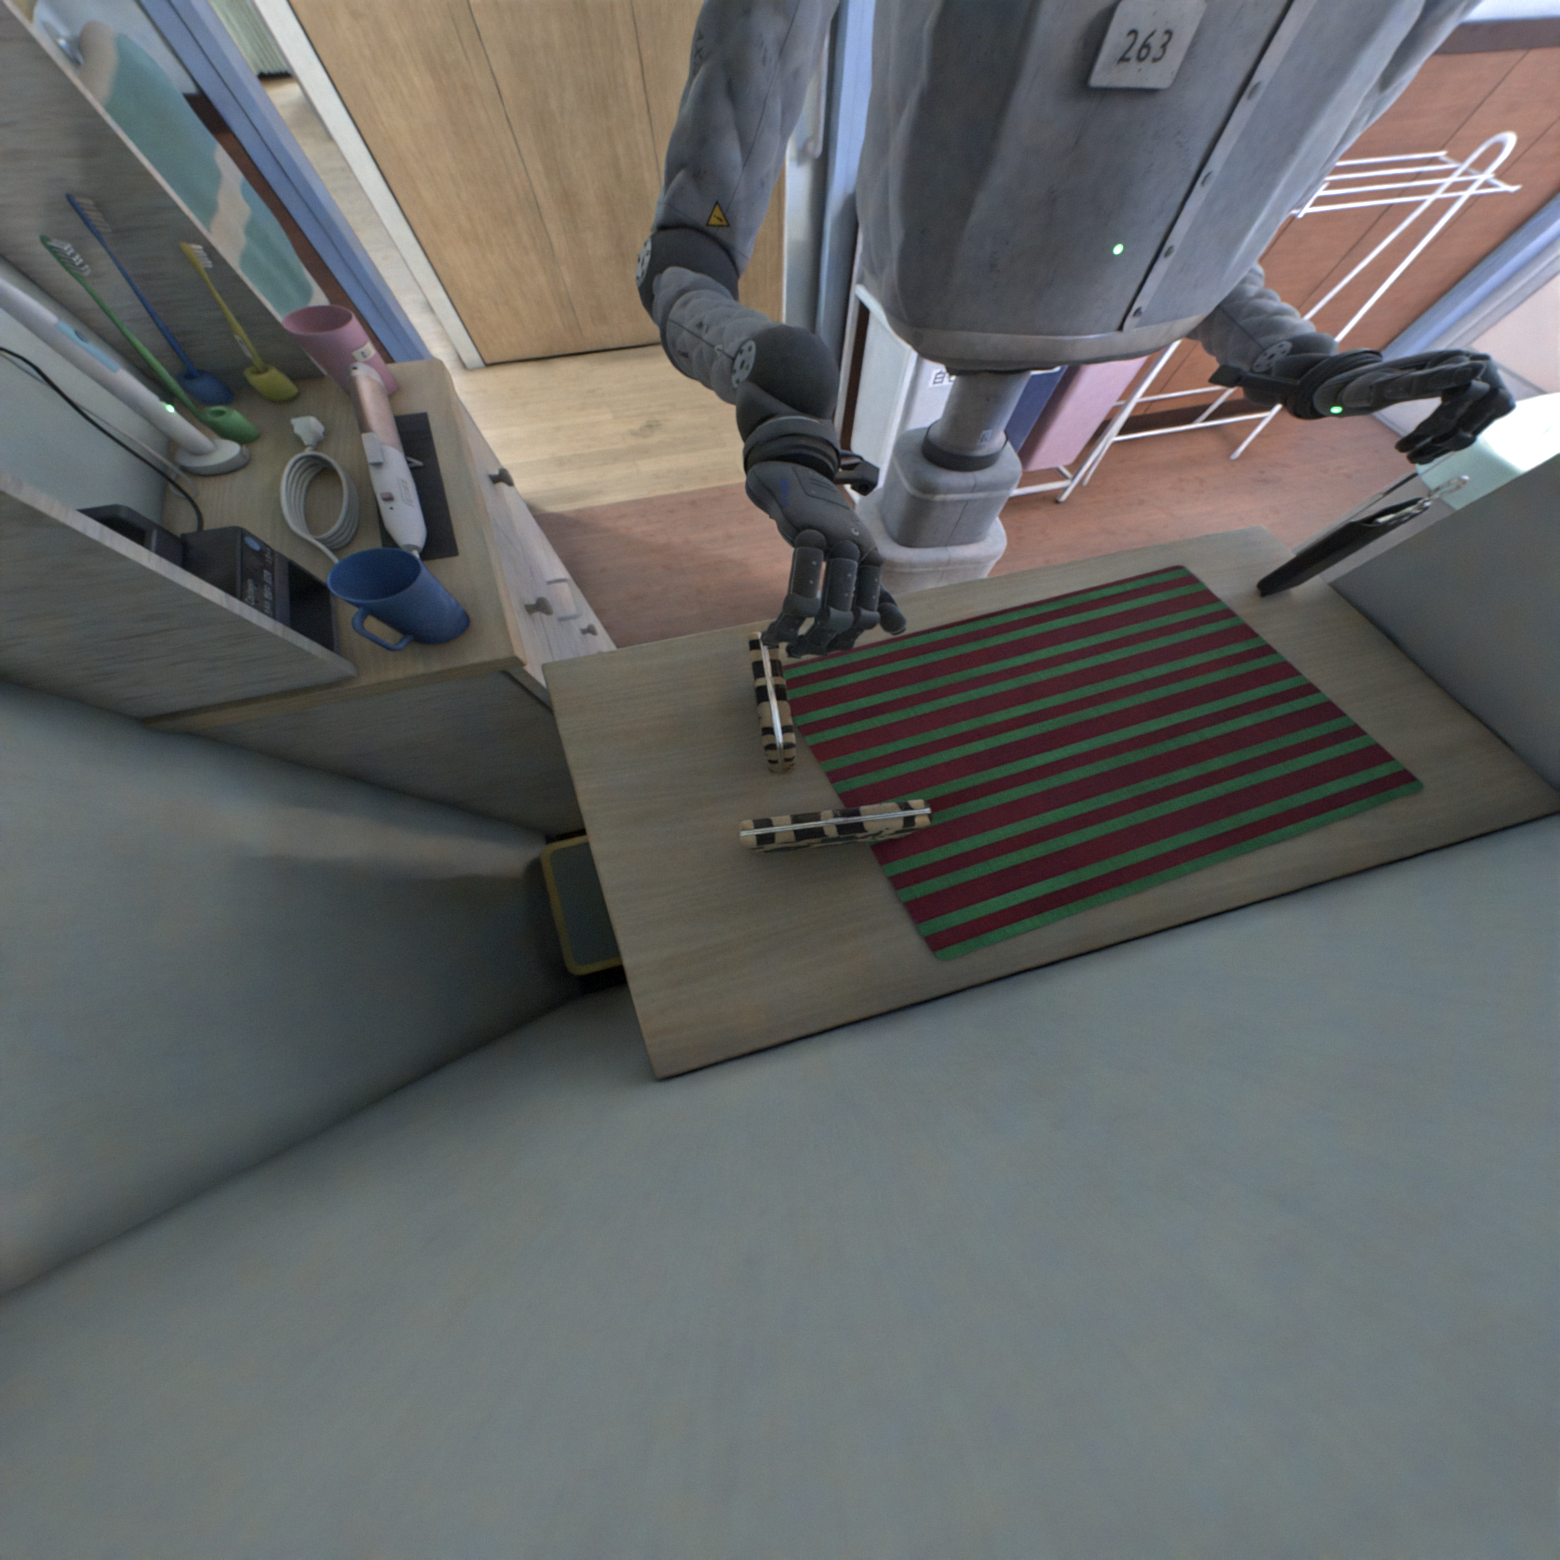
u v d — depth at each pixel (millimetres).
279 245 823
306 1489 114
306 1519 107
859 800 421
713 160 392
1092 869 401
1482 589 445
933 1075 243
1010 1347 105
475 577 528
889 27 433
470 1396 128
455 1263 189
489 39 1382
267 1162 401
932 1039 291
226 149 856
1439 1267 99
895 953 376
